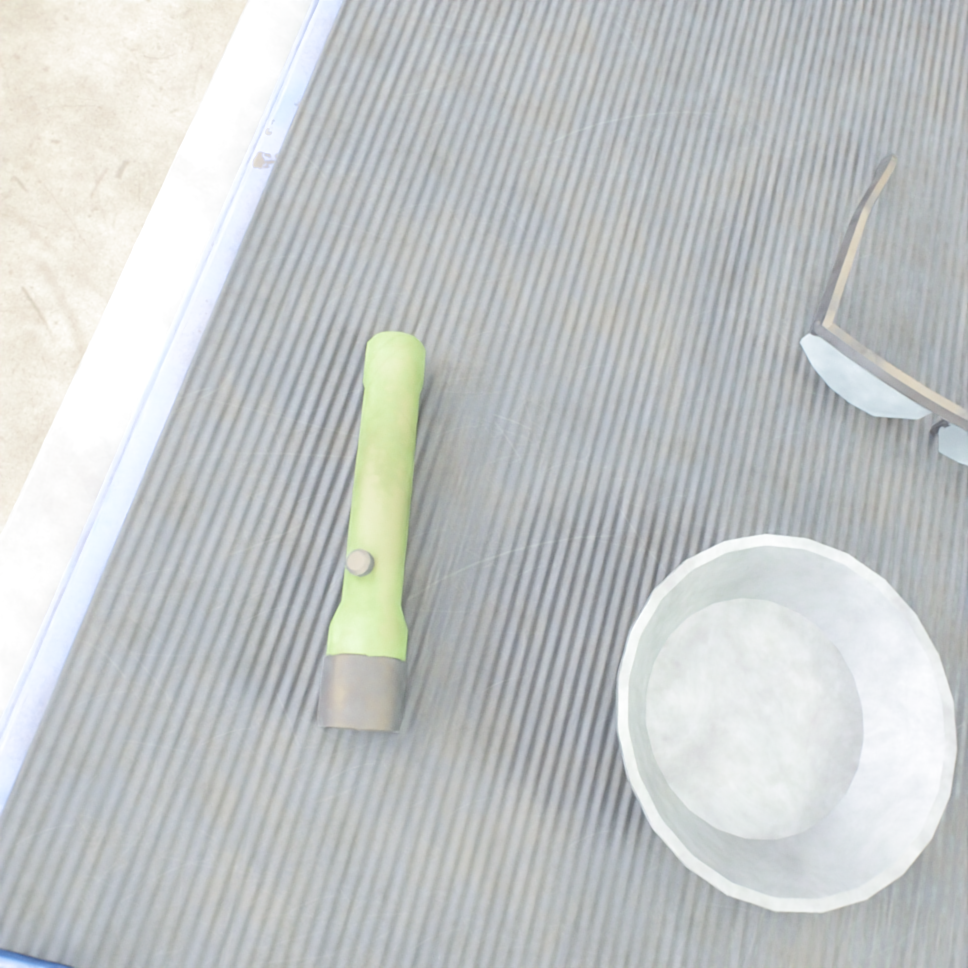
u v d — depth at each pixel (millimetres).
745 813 377
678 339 446
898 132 509
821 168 491
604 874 374
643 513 419
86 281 1411
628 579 409
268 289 410
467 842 366
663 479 425
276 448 392
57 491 427
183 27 1559
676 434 432
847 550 435
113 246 1434
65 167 1452
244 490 385
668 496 423
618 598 406
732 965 375
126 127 1491
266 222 418
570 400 426
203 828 348
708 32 500
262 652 369
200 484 382
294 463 392
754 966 376
